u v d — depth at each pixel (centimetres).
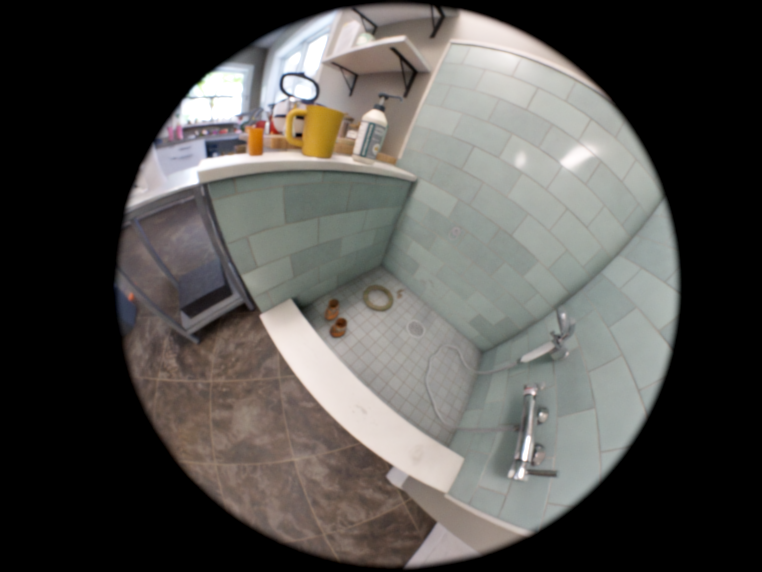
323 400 32.7
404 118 45.8
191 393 27.5
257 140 15.7
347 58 24.9
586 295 31.7
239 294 57.7
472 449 31.1
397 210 67.3
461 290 70.2
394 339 65.5
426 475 24.9
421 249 73.5
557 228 35.0
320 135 22.5
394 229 77.4
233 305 56.9
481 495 15.1
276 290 41.0
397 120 47.7
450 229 60.5
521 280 50.8
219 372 42.5
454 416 48.9
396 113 45.8
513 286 53.9
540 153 27.5
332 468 38.5
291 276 43.3
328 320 59.5
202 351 42.3
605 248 25.0
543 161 28.3
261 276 33.3
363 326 64.4
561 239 35.4
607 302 22.0
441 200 56.7
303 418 49.9
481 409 44.4
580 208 27.0
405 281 89.3
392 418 35.3
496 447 25.6
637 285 13.0
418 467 26.5
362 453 47.7
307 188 29.0
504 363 54.3
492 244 52.7
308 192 30.0
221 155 110.4
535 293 48.8
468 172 45.2
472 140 38.0
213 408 30.8
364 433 30.2
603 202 20.6
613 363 13.2
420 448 30.7
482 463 24.0
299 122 25.8
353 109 53.2
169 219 64.0
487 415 39.3
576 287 36.7
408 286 89.7
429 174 53.8
